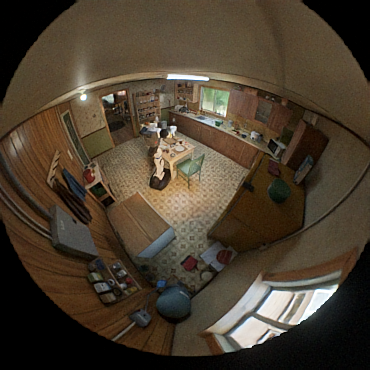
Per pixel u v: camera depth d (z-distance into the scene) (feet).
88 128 8.841
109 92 8.689
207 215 7.044
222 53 0.850
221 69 2.134
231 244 4.383
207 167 10.669
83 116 7.749
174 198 7.981
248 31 0.270
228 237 4.249
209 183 9.203
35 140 1.100
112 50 0.502
